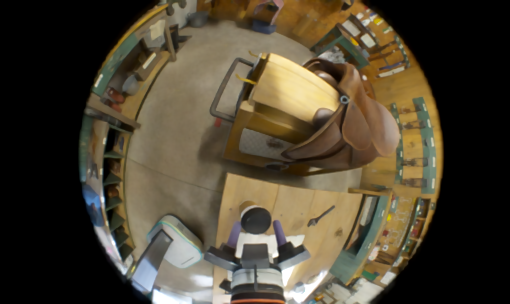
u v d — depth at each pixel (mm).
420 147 539
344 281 708
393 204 769
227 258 116
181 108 961
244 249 119
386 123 312
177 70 920
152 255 318
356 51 844
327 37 1112
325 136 292
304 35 1218
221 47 1082
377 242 777
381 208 873
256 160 993
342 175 1556
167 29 382
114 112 339
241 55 1161
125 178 690
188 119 987
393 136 294
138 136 785
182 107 965
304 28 1033
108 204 344
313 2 489
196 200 981
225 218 305
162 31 328
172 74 903
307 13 756
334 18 639
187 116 983
